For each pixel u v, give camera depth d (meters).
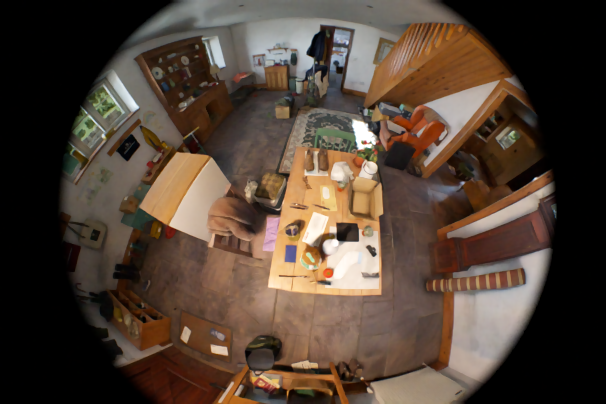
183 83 1.563
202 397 0.413
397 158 2.025
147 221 1.304
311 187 1.029
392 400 0.473
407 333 1.105
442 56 0.637
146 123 1.222
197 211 1.129
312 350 1.069
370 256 0.823
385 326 1.172
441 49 0.571
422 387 0.500
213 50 1.945
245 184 1.913
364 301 1.317
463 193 2.117
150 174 1.374
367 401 0.574
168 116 1.596
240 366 0.901
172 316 1.049
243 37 2.099
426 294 1.306
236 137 2.405
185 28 0.794
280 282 0.743
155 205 0.872
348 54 2.662
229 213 0.677
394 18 0.771
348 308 1.284
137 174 1.312
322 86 3.023
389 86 1.823
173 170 1.045
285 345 1.085
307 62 2.897
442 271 1.257
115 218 0.996
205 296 1.238
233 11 0.804
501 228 0.622
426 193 2.012
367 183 0.922
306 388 0.632
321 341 1.118
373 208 0.900
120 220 1.081
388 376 0.861
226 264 1.430
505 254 0.539
